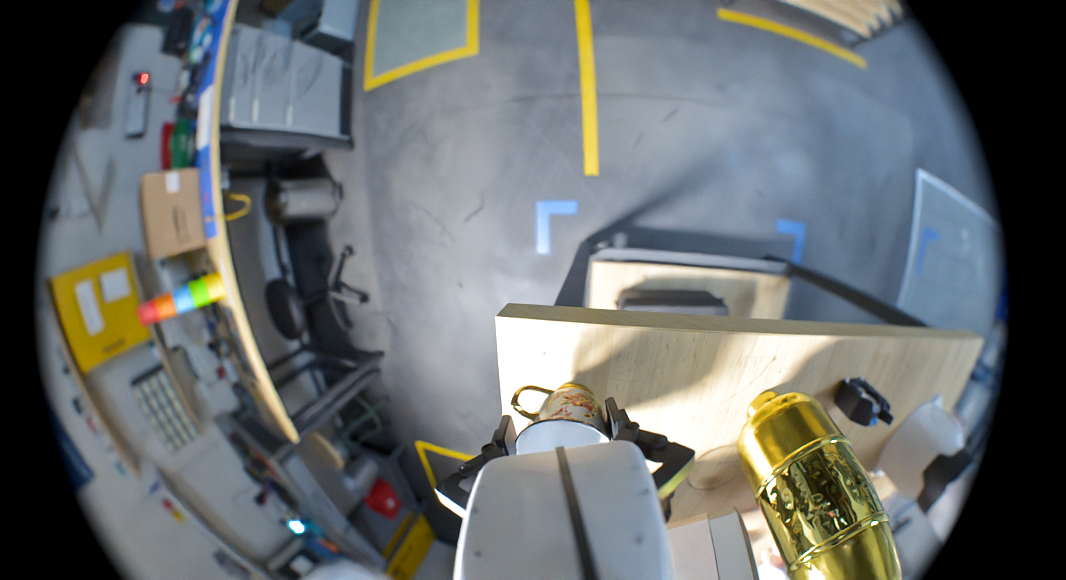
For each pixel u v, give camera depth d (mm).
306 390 1624
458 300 1277
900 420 148
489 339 1304
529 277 1149
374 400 1764
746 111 685
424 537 2153
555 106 887
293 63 656
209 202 539
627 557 69
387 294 1387
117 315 354
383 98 1025
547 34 779
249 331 709
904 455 121
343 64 917
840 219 670
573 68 814
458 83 933
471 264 1198
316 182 1126
